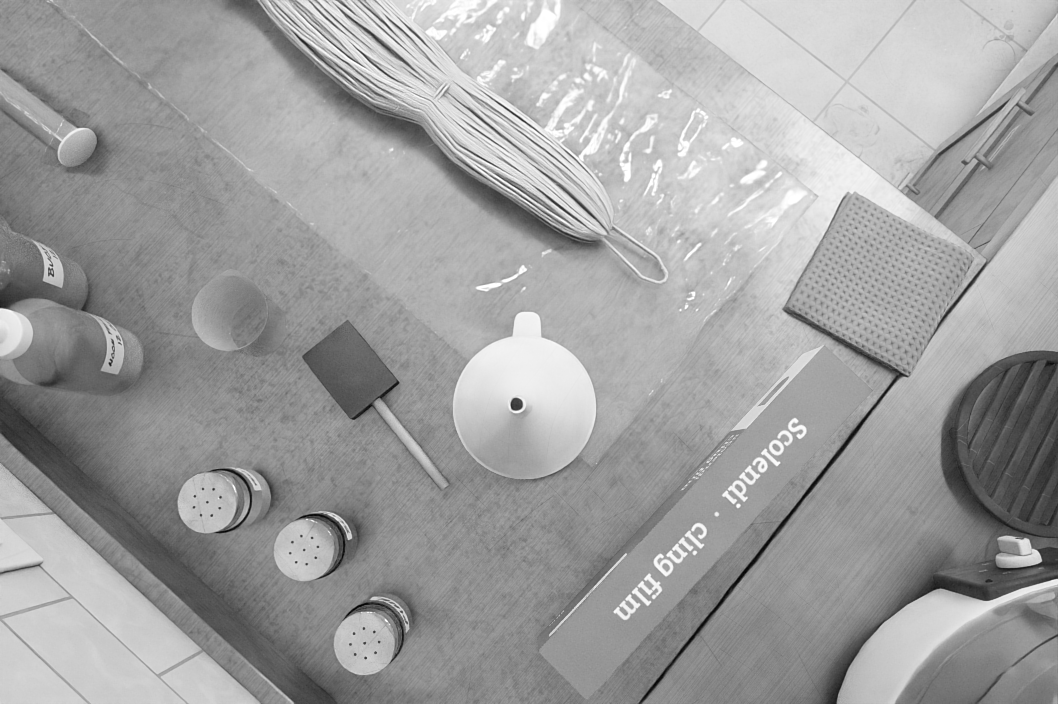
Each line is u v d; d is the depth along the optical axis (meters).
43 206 0.693
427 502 0.663
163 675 0.521
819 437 0.622
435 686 0.645
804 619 0.653
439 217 0.694
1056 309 0.686
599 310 0.684
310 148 0.701
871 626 0.652
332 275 0.687
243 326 0.681
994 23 1.691
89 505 0.617
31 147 0.700
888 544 0.661
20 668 0.424
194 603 0.606
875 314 0.676
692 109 0.707
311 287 0.685
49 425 0.670
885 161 1.651
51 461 0.634
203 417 0.671
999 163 1.042
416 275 0.687
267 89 0.707
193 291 0.684
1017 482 0.667
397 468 0.667
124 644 0.519
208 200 0.695
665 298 0.686
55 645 0.464
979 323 0.684
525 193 0.666
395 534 0.660
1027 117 1.092
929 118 1.663
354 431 0.670
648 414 0.673
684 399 0.675
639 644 0.602
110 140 0.701
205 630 0.592
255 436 0.669
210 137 0.702
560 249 0.691
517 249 0.690
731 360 0.679
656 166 0.700
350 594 0.654
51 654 0.454
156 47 0.712
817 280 0.680
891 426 0.673
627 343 0.681
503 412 0.604
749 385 0.677
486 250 0.690
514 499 0.664
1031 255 0.692
